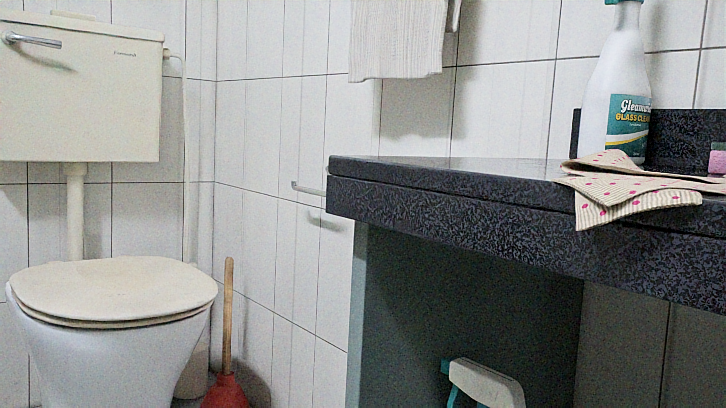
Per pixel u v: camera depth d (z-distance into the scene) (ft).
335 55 4.388
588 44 2.796
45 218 5.268
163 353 3.833
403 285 2.166
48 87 4.756
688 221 1.115
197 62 5.878
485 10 3.271
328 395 4.604
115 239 5.634
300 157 4.815
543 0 2.981
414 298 2.206
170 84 5.751
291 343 5.019
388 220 1.792
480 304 2.428
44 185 5.231
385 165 1.795
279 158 5.087
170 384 4.120
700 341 2.454
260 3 5.246
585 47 2.808
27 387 5.364
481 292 2.423
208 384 6.031
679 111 2.438
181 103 5.836
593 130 2.332
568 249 1.313
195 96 5.908
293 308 4.977
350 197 1.939
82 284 4.001
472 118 3.365
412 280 2.189
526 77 3.072
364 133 4.147
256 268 5.471
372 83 4.060
